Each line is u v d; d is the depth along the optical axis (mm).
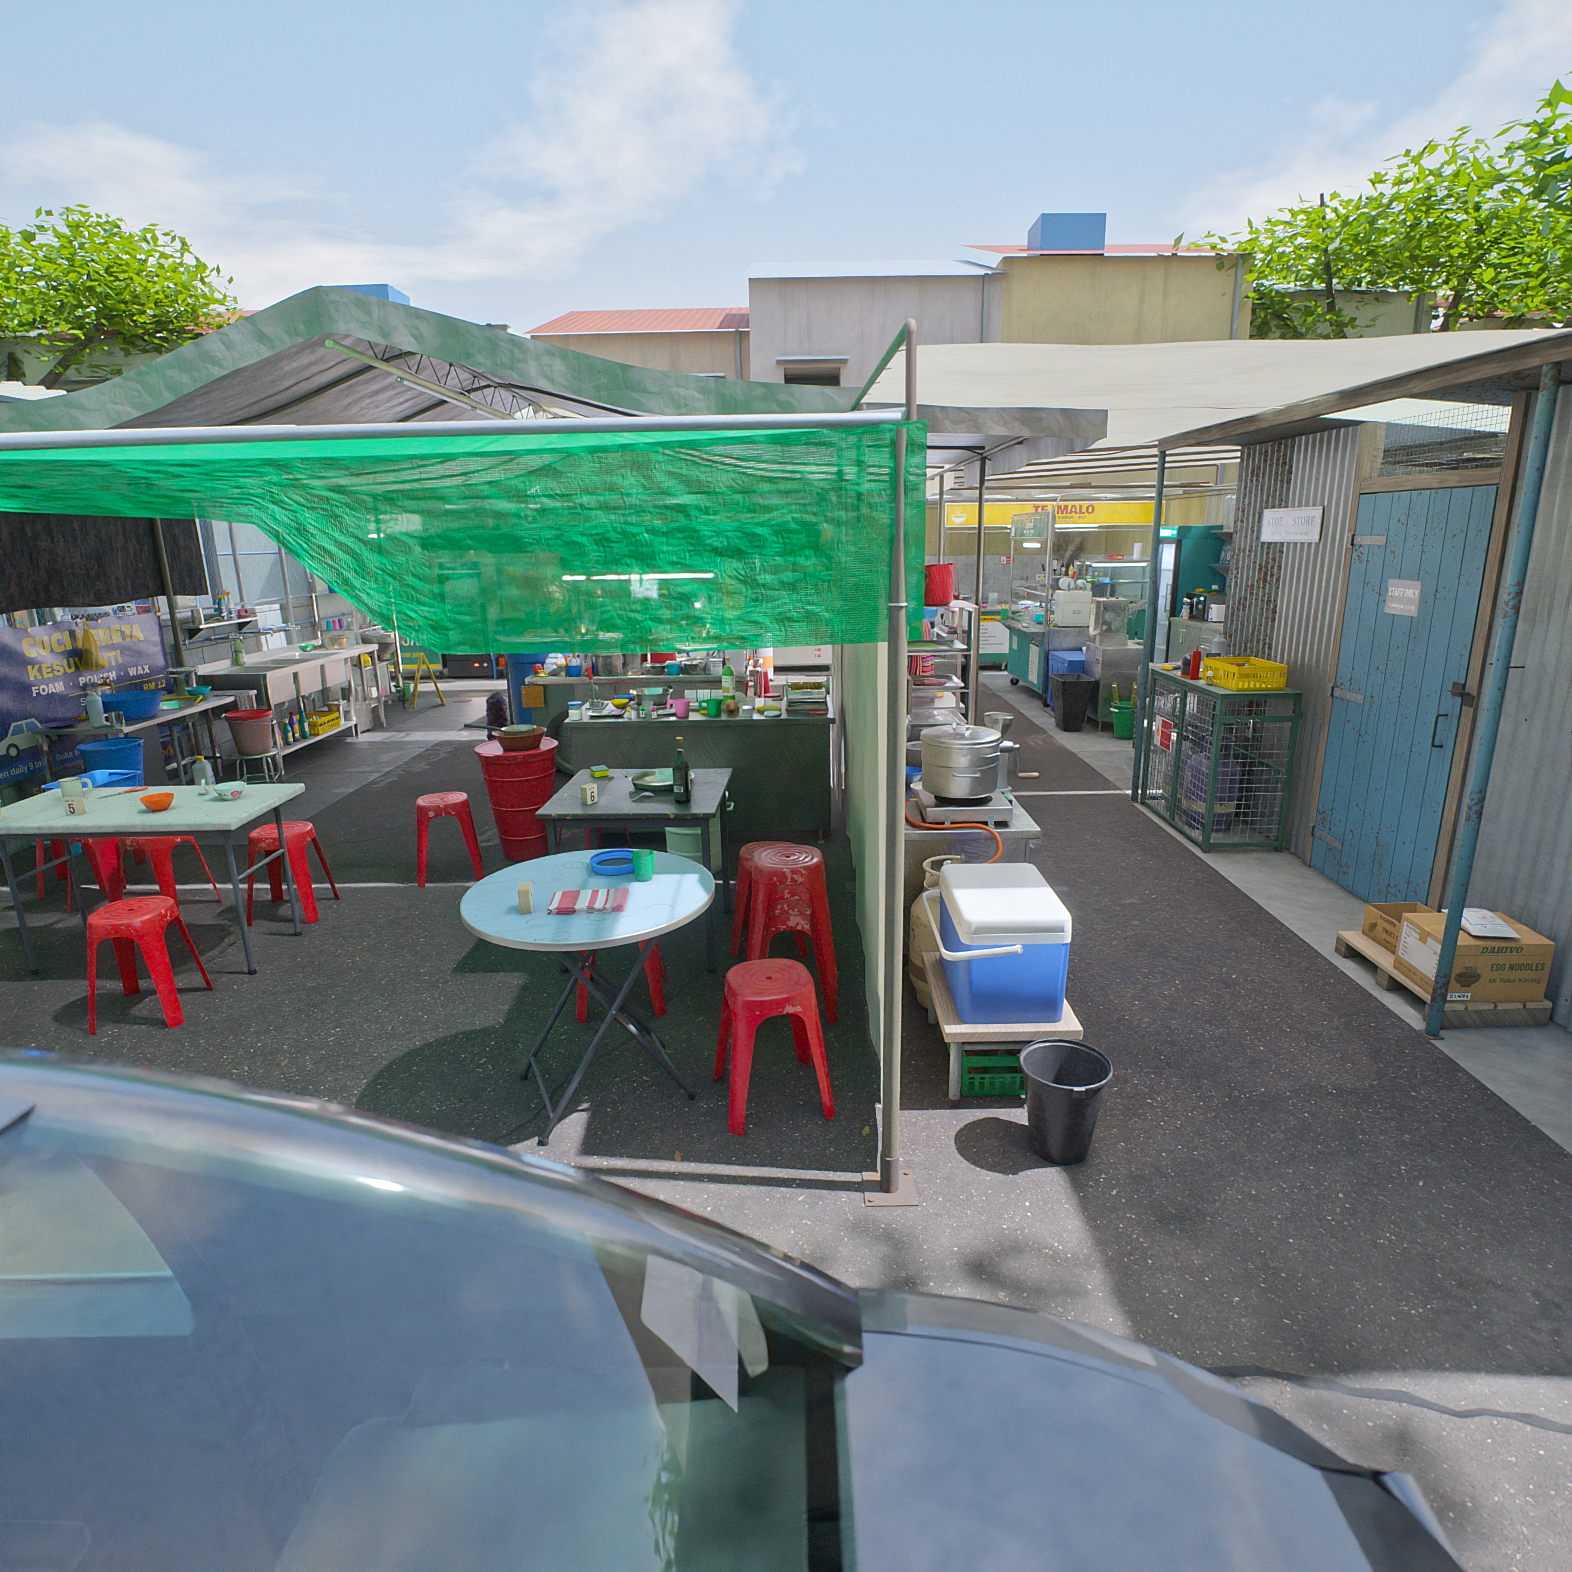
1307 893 4705
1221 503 10618
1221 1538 729
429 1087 3155
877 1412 852
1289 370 3072
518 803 5239
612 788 4125
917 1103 3029
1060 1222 2486
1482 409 3987
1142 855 5313
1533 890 3506
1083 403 3979
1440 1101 2967
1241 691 5125
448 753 8186
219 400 4910
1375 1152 2731
